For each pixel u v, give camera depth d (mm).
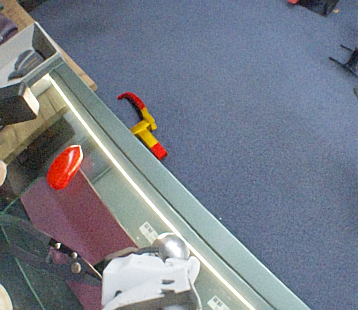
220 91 1571
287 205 1205
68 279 238
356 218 1124
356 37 1810
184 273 134
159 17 2040
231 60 1700
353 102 1467
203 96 1562
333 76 1584
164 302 103
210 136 1425
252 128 1428
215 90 1578
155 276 148
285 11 1999
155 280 137
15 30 827
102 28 2053
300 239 1118
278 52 1719
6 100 295
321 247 1085
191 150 1394
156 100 1577
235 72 1641
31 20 916
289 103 1492
